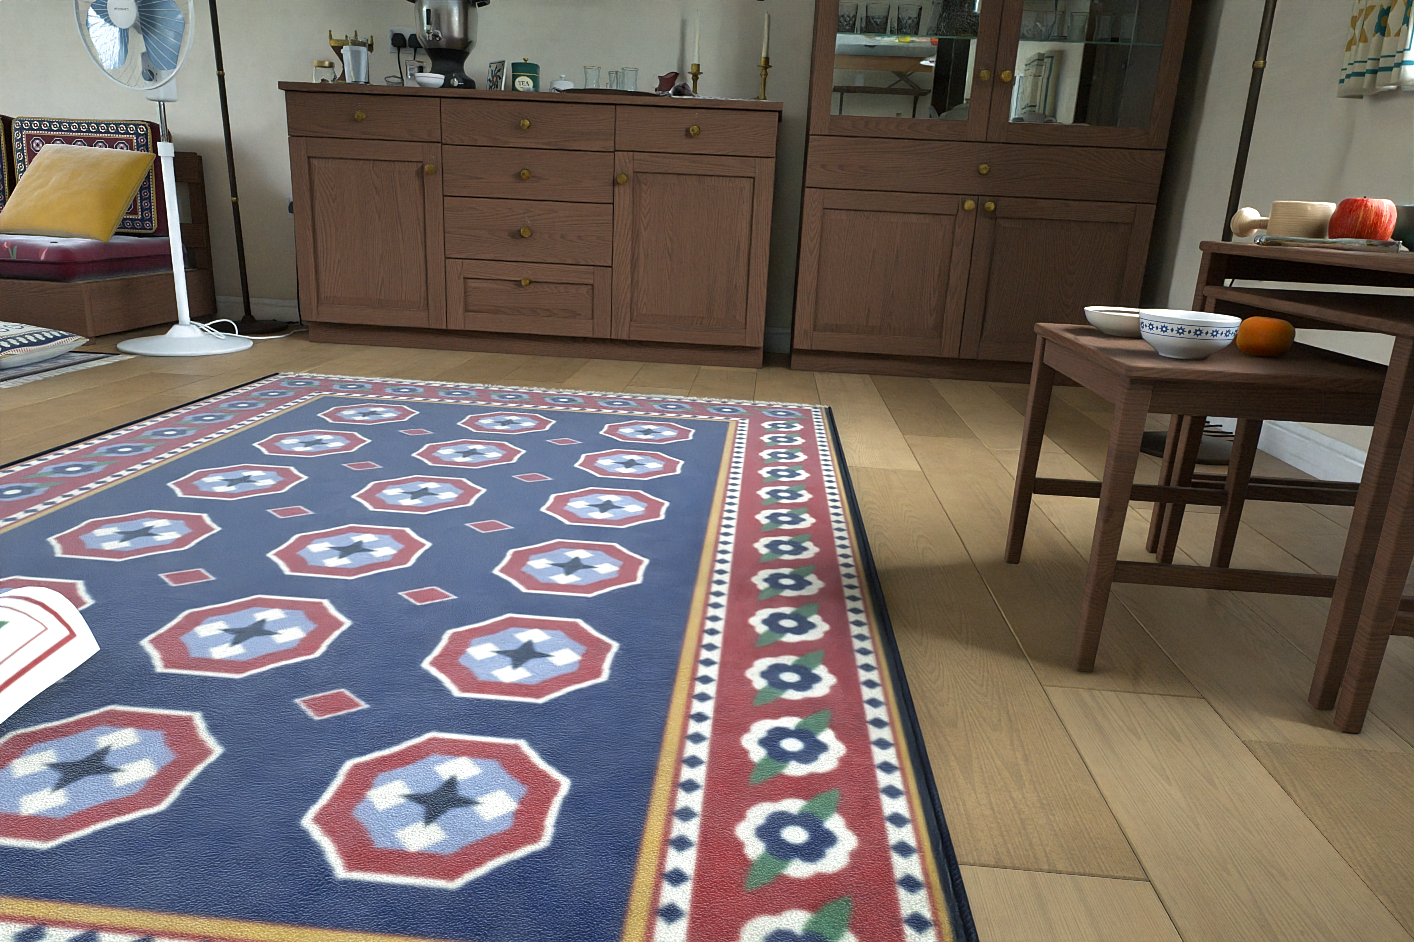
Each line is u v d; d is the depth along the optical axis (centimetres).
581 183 302.5
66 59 348.4
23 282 296.3
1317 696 110.0
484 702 101.2
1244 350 117.5
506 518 158.7
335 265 316.5
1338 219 128.4
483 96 296.0
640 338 315.0
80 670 103.8
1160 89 283.0
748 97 333.4
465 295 316.5
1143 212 293.0
